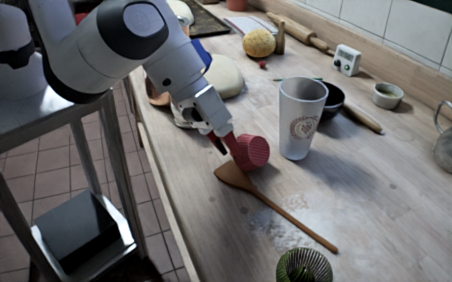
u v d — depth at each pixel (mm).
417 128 688
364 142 641
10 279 1023
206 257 401
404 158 595
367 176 551
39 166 1640
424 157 596
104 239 1080
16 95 751
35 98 767
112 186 1569
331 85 737
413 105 779
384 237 431
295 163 581
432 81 753
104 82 390
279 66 961
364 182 537
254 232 442
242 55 1024
